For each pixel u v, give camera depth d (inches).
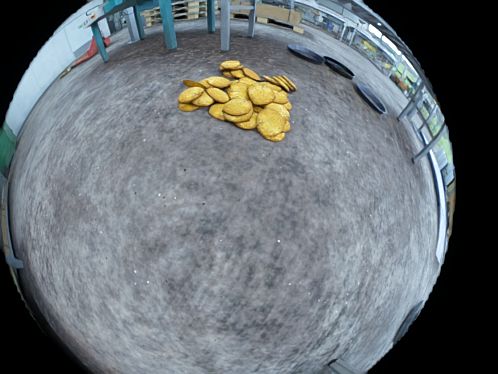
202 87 18.05
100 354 5.89
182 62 24.58
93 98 22.52
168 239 13.27
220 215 14.10
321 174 15.64
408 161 17.95
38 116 30.20
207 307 11.12
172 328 10.04
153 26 59.13
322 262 12.35
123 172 15.57
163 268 12.31
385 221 13.37
